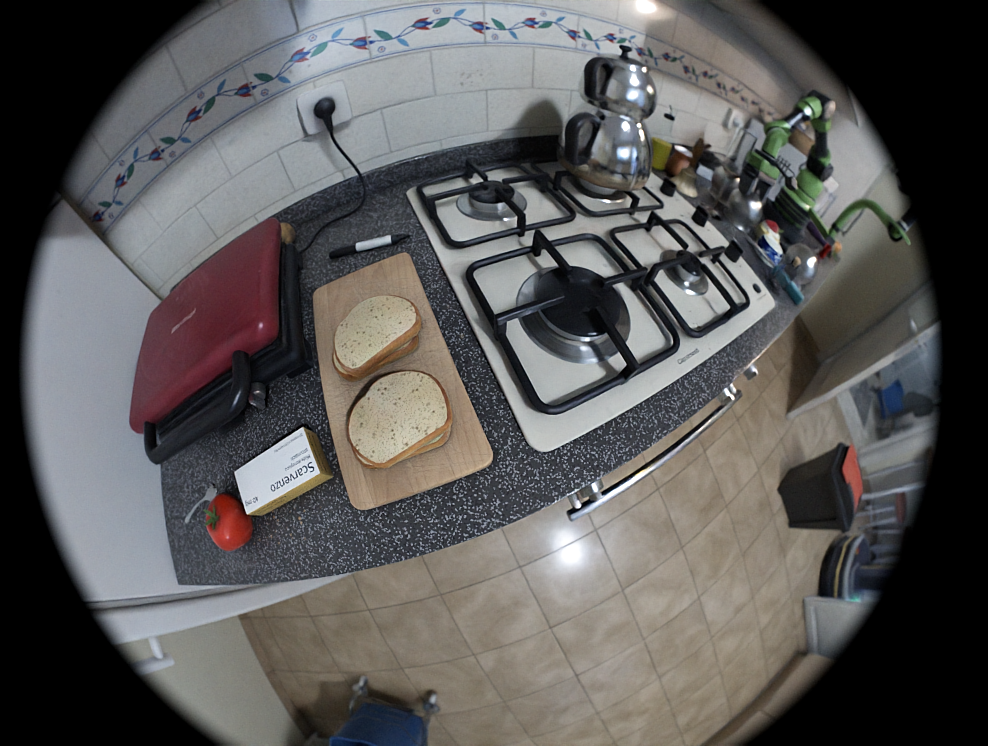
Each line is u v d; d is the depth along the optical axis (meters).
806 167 0.306
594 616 0.828
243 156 0.293
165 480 0.255
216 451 0.284
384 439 0.245
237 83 0.173
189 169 0.236
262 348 0.250
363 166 0.447
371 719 0.437
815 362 1.247
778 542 0.796
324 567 0.232
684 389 0.306
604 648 0.743
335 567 0.233
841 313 0.917
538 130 0.500
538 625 0.833
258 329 0.230
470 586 0.926
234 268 0.268
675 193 0.494
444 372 0.306
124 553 0.118
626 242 0.404
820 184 0.288
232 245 0.294
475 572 0.953
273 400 0.316
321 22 0.157
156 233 0.271
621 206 0.450
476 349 0.336
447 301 0.366
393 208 0.465
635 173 0.366
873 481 0.617
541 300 0.303
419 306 0.343
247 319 0.228
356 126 0.365
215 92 0.161
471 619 0.858
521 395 0.305
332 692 0.611
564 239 0.381
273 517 0.253
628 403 0.296
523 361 0.321
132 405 0.189
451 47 0.280
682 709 0.445
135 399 0.193
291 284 0.335
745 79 0.312
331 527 0.253
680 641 0.684
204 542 0.223
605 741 0.434
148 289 0.317
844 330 0.919
